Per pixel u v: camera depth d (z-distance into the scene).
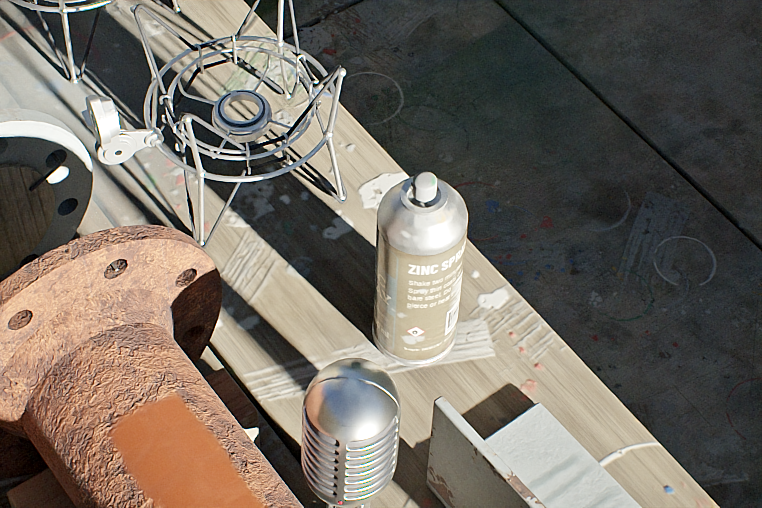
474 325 1.237
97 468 0.972
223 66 1.395
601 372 2.115
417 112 2.383
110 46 1.407
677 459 2.039
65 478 0.998
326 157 1.336
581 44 2.474
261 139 1.346
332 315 1.240
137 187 1.312
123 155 1.231
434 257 1.103
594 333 2.152
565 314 2.169
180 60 1.398
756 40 2.486
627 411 1.194
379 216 1.109
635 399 2.091
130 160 1.329
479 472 1.056
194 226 1.267
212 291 1.097
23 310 0.997
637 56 2.461
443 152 2.337
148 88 1.378
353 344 1.224
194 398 0.996
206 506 0.939
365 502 1.019
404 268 1.116
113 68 1.391
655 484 1.157
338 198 1.295
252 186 1.315
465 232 1.115
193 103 1.369
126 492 0.957
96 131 1.200
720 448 2.046
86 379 0.993
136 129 1.349
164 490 0.947
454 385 1.204
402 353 1.203
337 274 1.263
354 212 1.301
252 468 0.970
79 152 1.162
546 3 2.526
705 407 2.086
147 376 0.995
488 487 1.056
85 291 1.006
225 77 1.387
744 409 2.085
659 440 2.051
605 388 1.206
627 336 2.150
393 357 1.213
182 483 0.948
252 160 1.332
